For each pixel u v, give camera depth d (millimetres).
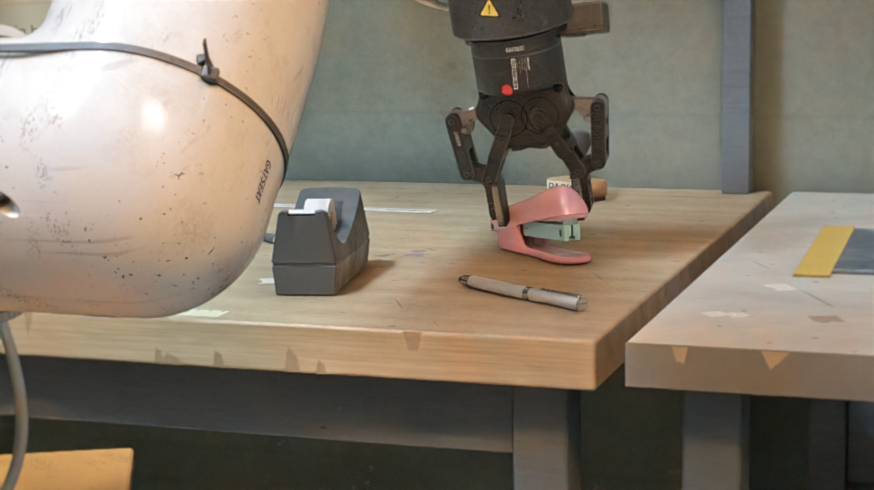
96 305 761
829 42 1892
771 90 1919
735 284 1361
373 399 1275
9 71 756
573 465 1245
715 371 1142
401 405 1268
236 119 752
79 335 1294
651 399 2015
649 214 1751
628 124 1976
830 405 1859
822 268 1411
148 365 1331
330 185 2031
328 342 1230
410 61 2048
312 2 811
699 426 1194
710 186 1956
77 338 1295
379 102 2068
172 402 1329
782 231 1625
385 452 2132
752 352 1132
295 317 1260
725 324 1210
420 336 1207
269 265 1485
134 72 739
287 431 1301
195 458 2218
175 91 739
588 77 1983
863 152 1897
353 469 2149
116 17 755
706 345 1146
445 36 2030
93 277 742
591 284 1371
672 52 1948
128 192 724
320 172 2105
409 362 1212
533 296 1298
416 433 1268
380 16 2052
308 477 2171
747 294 1319
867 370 1110
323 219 1323
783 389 1129
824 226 1635
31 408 1370
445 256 1516
